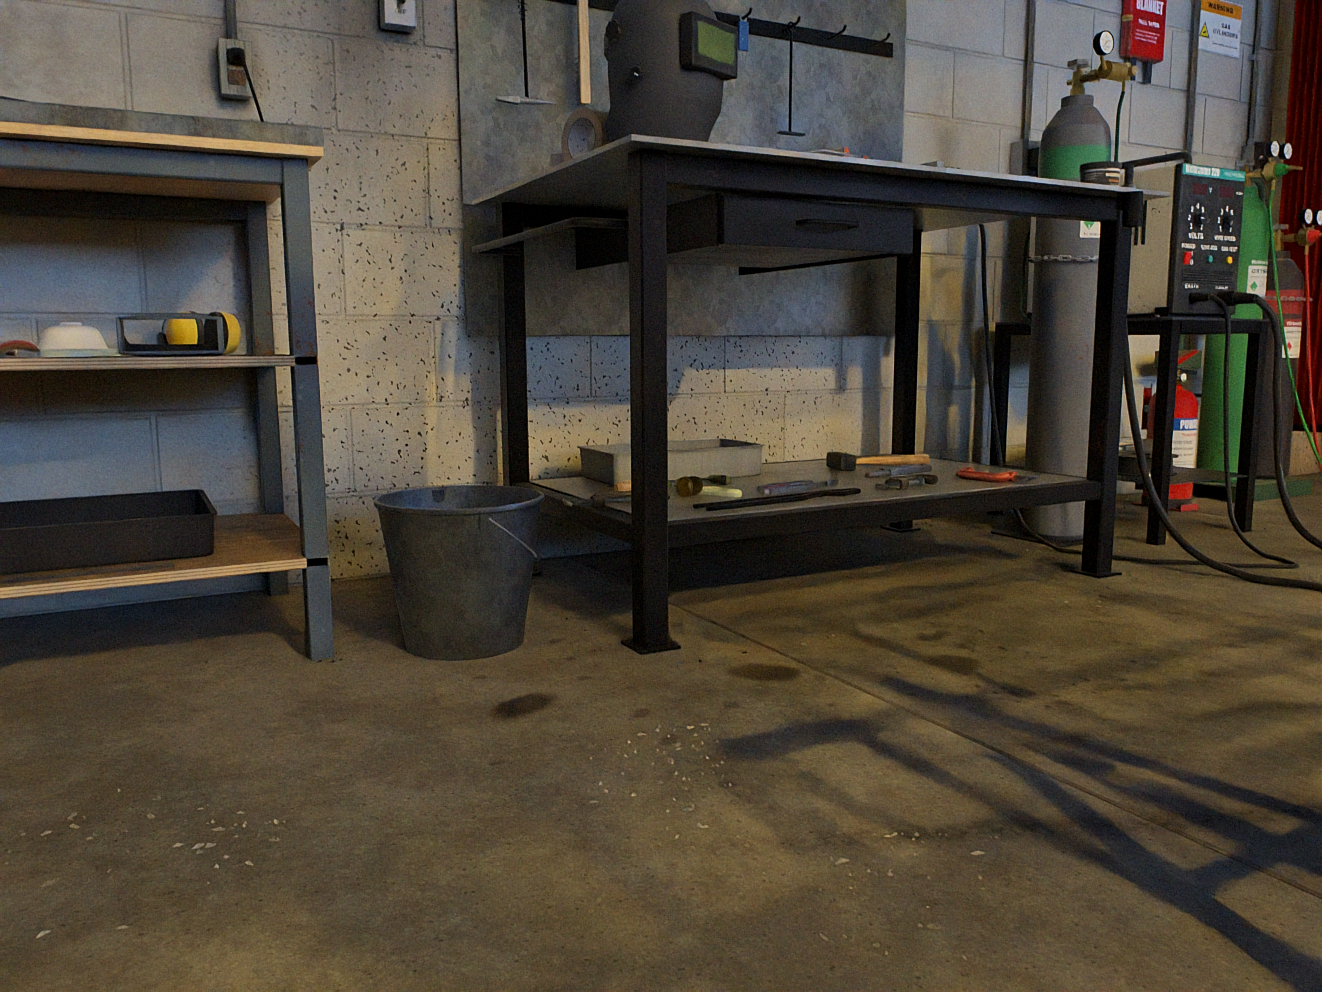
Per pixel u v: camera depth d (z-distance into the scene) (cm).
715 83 172.0
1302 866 101.9
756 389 278.8
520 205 223.9
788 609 204.3
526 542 174.0
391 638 185.4
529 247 241.2
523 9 228.0
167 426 210.4
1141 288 273.1
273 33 210.3
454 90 229.6
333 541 229.6
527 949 89.0
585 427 255.9
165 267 206.5
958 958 87.2
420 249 230.5
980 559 250.9
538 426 249.8
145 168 151.8
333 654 174.2
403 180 226.8
